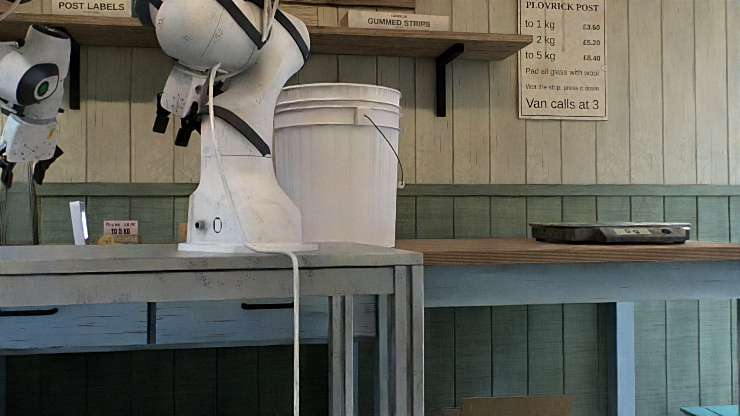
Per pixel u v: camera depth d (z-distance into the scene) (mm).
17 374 1982
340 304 1377
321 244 1262
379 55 2174
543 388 2261
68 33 1881
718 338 2376
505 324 2243
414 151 2203
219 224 1053
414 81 2213
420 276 970
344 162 1558
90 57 2035
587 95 2298
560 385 2272
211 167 1091
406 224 2192
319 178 1560
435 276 1520
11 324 1362
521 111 2256
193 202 1101
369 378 2160
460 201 2224
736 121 2407
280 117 1621
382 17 2003
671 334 2345
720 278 1642
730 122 2402
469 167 2232
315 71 2151
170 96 1639
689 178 2370
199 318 1425
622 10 2339
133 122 2052
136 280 882
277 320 1453
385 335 1478
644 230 1714
